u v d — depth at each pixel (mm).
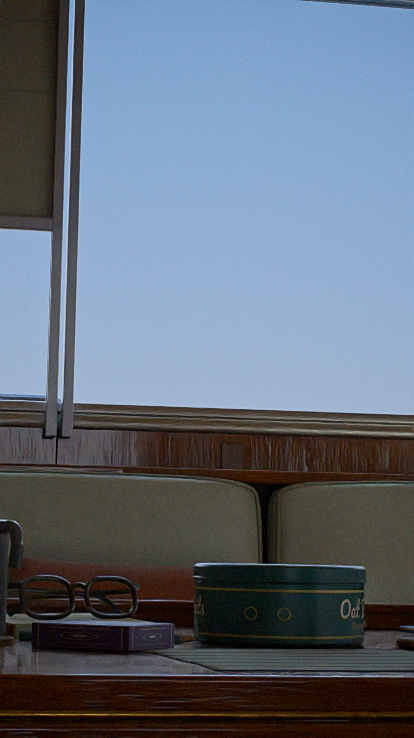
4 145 2467
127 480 2354
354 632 1357
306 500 2411
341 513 2404
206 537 2357
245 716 1003
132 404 2493
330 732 989
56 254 2450
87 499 2331
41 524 2307
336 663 1134
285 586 1328
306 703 1016
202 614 1366
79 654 1181
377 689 1025
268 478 2424
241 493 2401
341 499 2411
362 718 1015
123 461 2477
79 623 1249
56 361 2432
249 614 1331
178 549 2341
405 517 2410
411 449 2557
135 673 1012
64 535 2308
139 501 2347
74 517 2319
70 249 2454
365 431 2542
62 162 2467
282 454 2520
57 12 2510
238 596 1337
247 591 1333
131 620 1463
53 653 1187
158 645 1250
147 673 1014
